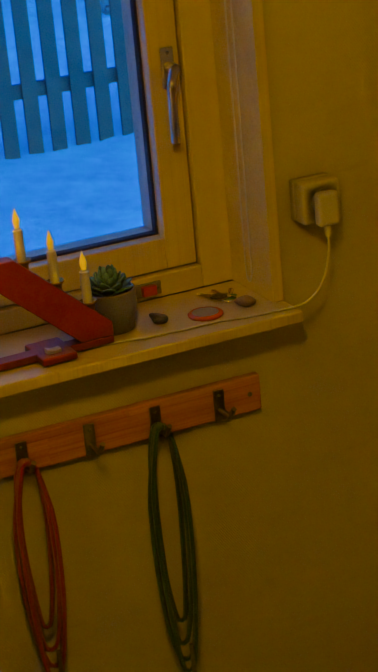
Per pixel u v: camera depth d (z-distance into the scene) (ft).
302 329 8.973
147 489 8.836
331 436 9.239
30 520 8.592
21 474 8.336
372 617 9.701
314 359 9.056
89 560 8.804
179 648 8.959
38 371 8.187
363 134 8.805
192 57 8.748
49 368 8.212
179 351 8.413
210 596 9.187
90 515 8.733
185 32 8.694
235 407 8.654
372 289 9.092
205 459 8.937
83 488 8.672
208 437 8.907
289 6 8.423
